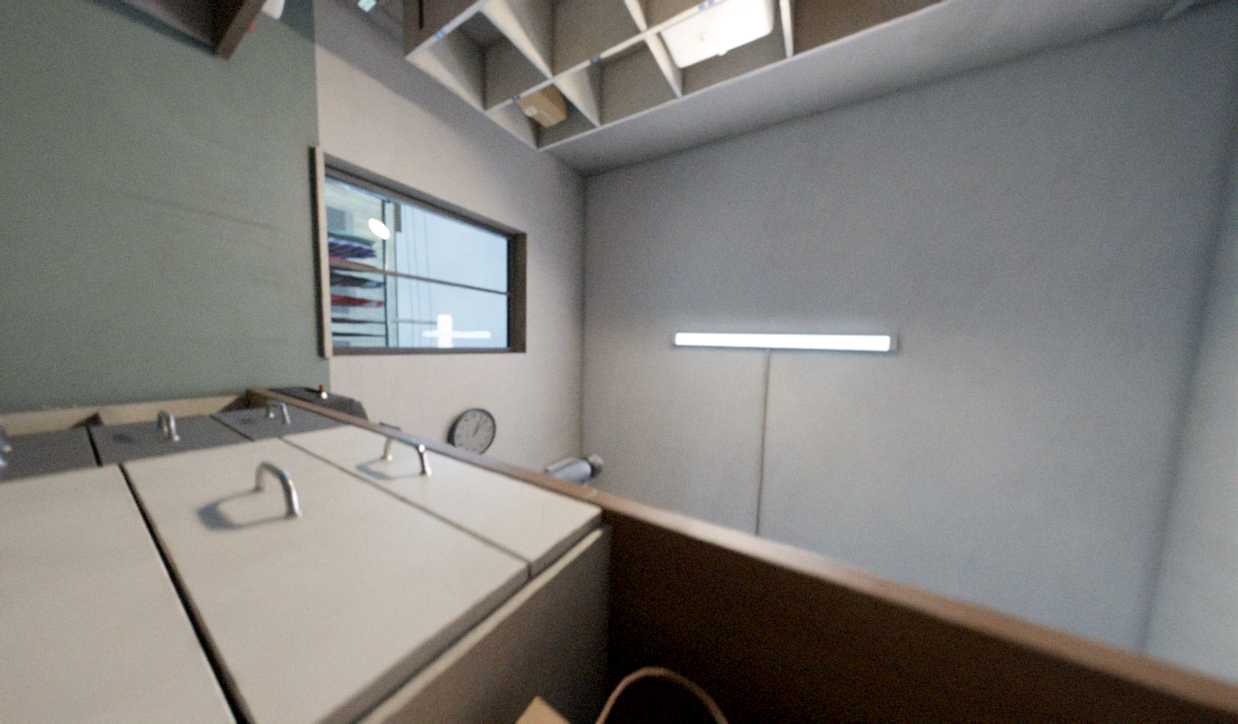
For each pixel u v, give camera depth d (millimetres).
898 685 254
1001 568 1555
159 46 933
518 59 1365
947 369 1609
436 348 1778
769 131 1937
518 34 1132
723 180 2083
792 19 1086
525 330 2186
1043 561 1486
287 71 1153
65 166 831
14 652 194
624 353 2519
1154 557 1332
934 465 1654
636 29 1096
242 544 298
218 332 1061
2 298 777
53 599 232
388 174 1438
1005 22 1285
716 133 2009
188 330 1010
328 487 414
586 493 415
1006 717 224
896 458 1728
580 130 1623
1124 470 1357
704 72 1311
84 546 289
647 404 2446
